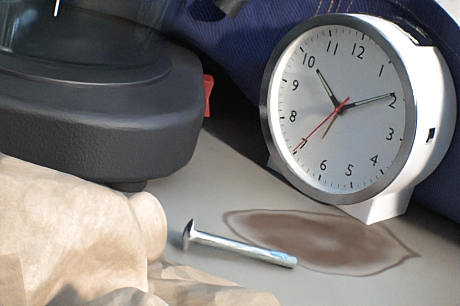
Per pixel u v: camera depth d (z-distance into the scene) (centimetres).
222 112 56.2
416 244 44.4
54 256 25.1
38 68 41.9
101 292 27.4
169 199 42.2
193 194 43.4
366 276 39.7
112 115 39.5
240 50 51.2
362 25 43.0
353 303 37.0
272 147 47.9
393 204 46.3
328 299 36.8
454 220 47.7
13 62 41.9
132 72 44.9
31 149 39.1
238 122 55.1
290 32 46.2
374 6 47.8
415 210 48.7
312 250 40.7
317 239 42.1
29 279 24.5
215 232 40.1
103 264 27.5
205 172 46.4
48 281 25.1
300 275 38.2
